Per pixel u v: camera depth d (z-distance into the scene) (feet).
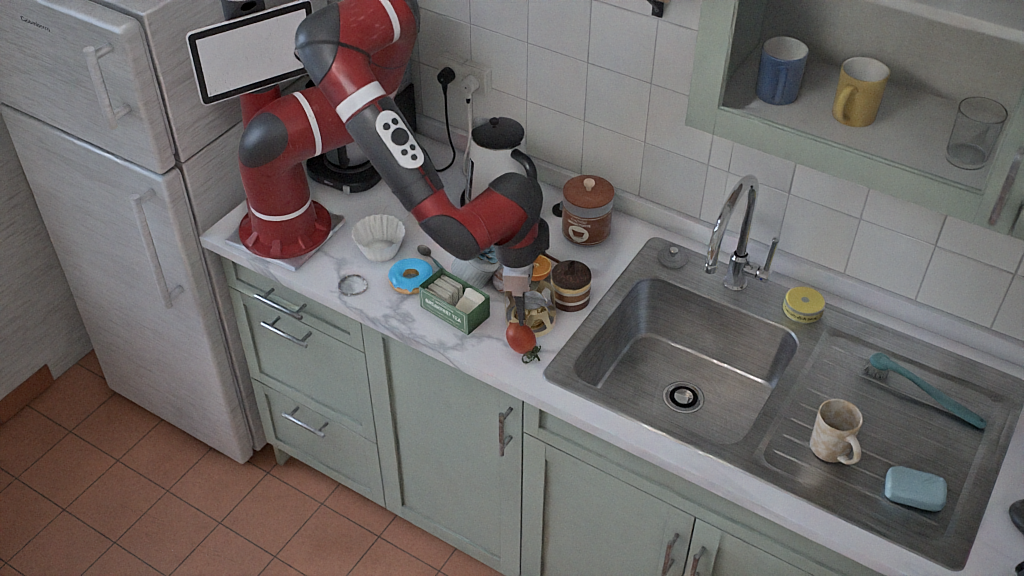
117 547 9.586
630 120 7.744
